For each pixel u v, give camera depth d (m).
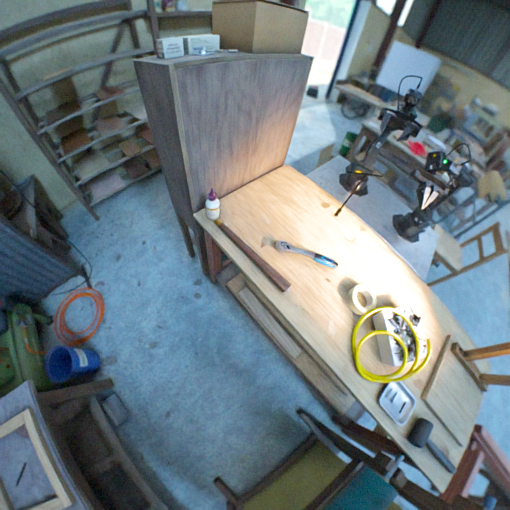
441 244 1.213
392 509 0.261
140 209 1.928
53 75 0.777
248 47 0.423
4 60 0.632
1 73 0.723
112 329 1.326
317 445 0.841
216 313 1.410
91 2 0.717
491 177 0.950
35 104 1.063
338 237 0.761
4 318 0.854
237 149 0.703
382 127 0.445
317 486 0.560
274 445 0.930
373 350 0.526
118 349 1.253
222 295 1.481
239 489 0.775
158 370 1.194
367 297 0.614
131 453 0.880
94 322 1.345
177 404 1.080
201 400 1.099
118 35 1.043
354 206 0.921
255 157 0.814
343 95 3.768
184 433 0.979
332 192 0.969
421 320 0.561
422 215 0.727
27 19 0.586
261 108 0.604
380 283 0.651
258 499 0.670
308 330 0.577
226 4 0.349
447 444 0.304
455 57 2.982
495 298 1.298
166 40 0.344
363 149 2.270
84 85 1.228
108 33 1.006
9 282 1.001
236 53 0.418
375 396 0.448
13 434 0.387
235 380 1.169
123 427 0.971
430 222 1.905
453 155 1.538
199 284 1.526
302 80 0.593
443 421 0.340
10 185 1.337
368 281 0.657
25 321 0.958
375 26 2.330
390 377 0.424
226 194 0.893
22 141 1.184
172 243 1.717
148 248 1.691
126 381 1.140
